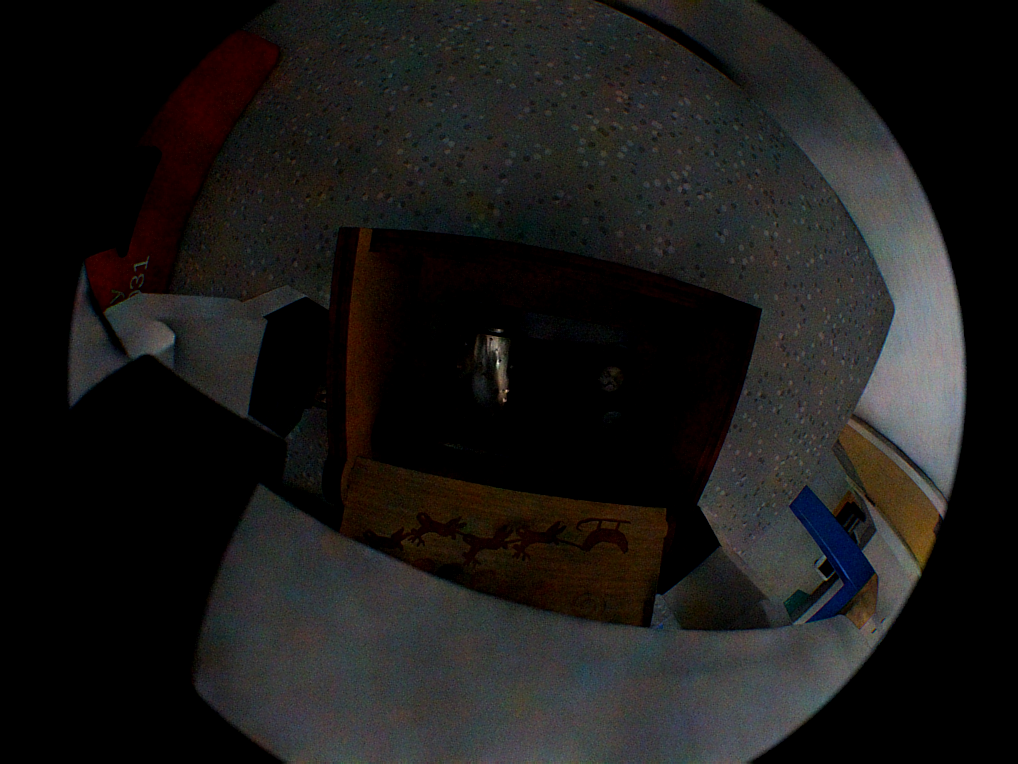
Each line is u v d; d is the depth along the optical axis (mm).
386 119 73
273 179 77
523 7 58
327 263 85
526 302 82
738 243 79
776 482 99
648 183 76
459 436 75
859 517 1051
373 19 58
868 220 137
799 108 110
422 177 78
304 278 87
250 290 88
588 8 57
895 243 118
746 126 67
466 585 53
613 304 81
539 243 83
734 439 95
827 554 509
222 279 87
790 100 110
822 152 129
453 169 78
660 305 81
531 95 70
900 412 274
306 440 102
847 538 289
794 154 67
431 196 80
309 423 100
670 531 58
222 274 86
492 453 72
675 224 79
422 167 78
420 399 90
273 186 78
